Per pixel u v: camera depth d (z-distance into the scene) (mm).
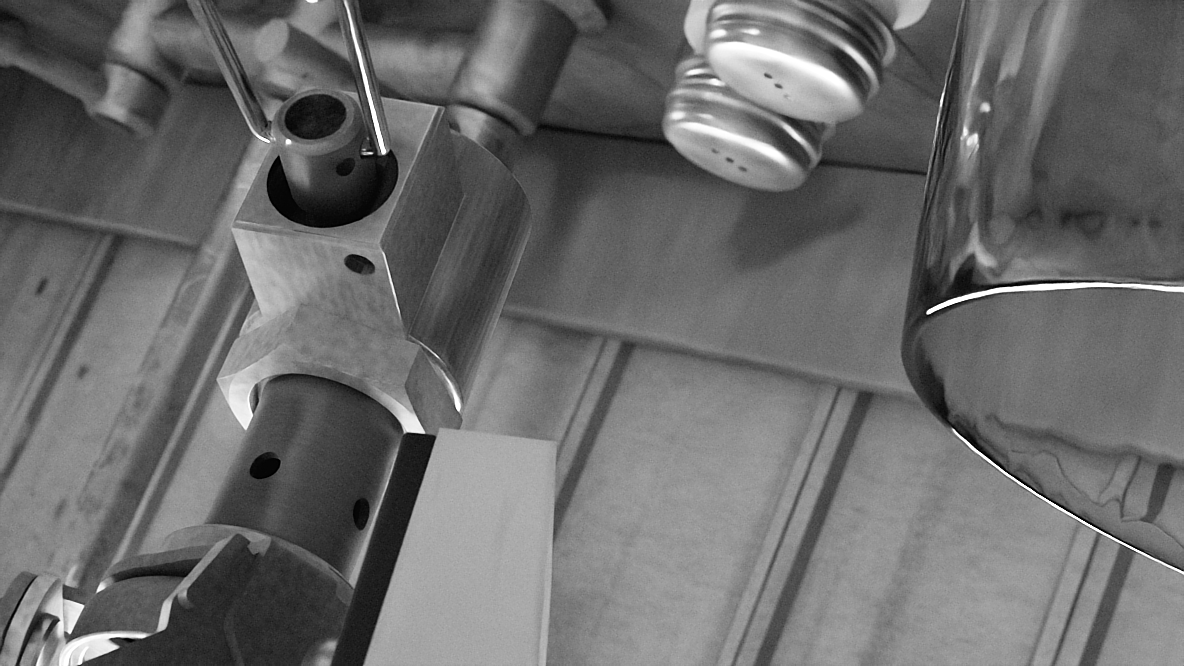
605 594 775
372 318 129
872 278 736
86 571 721
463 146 139
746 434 769
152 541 938
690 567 758
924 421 726
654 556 770
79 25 1015
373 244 123
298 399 129
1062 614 660
